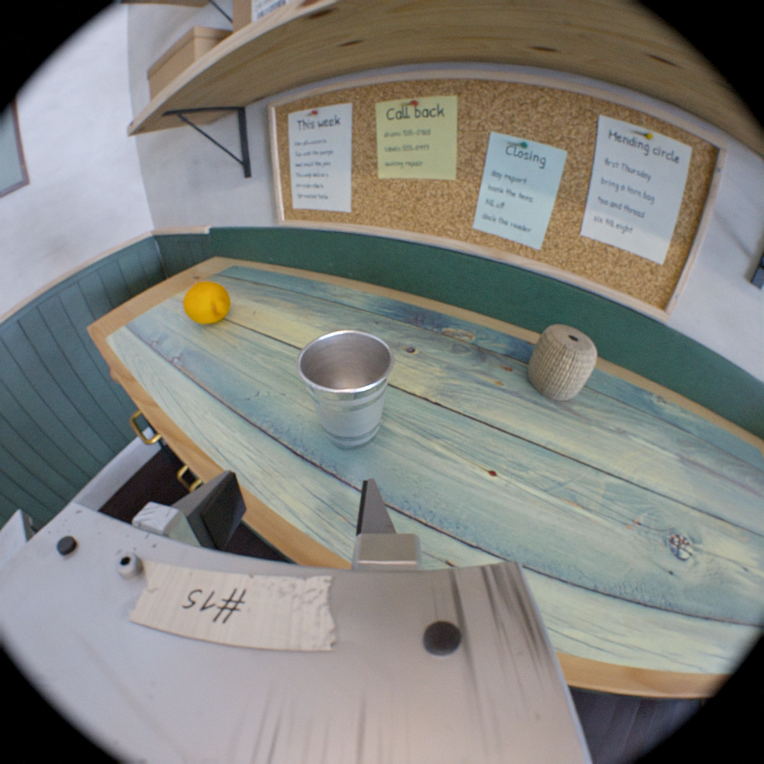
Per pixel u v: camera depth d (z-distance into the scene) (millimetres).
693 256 207
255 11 137
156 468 1177
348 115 341
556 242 323
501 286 404
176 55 197
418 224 417
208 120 434
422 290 484
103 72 324
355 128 353
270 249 609
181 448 252
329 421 227
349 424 225
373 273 514
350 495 225
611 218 259
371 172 395
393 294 502
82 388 811
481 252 390
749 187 104
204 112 364
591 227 282
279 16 121
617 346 345
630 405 296
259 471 239
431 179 360
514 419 286
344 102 327
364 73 288
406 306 465
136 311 501
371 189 415
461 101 262
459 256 411
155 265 963
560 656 116
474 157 309
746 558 106
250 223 612
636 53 76
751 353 200
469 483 232
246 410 293
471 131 286
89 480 895
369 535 65
